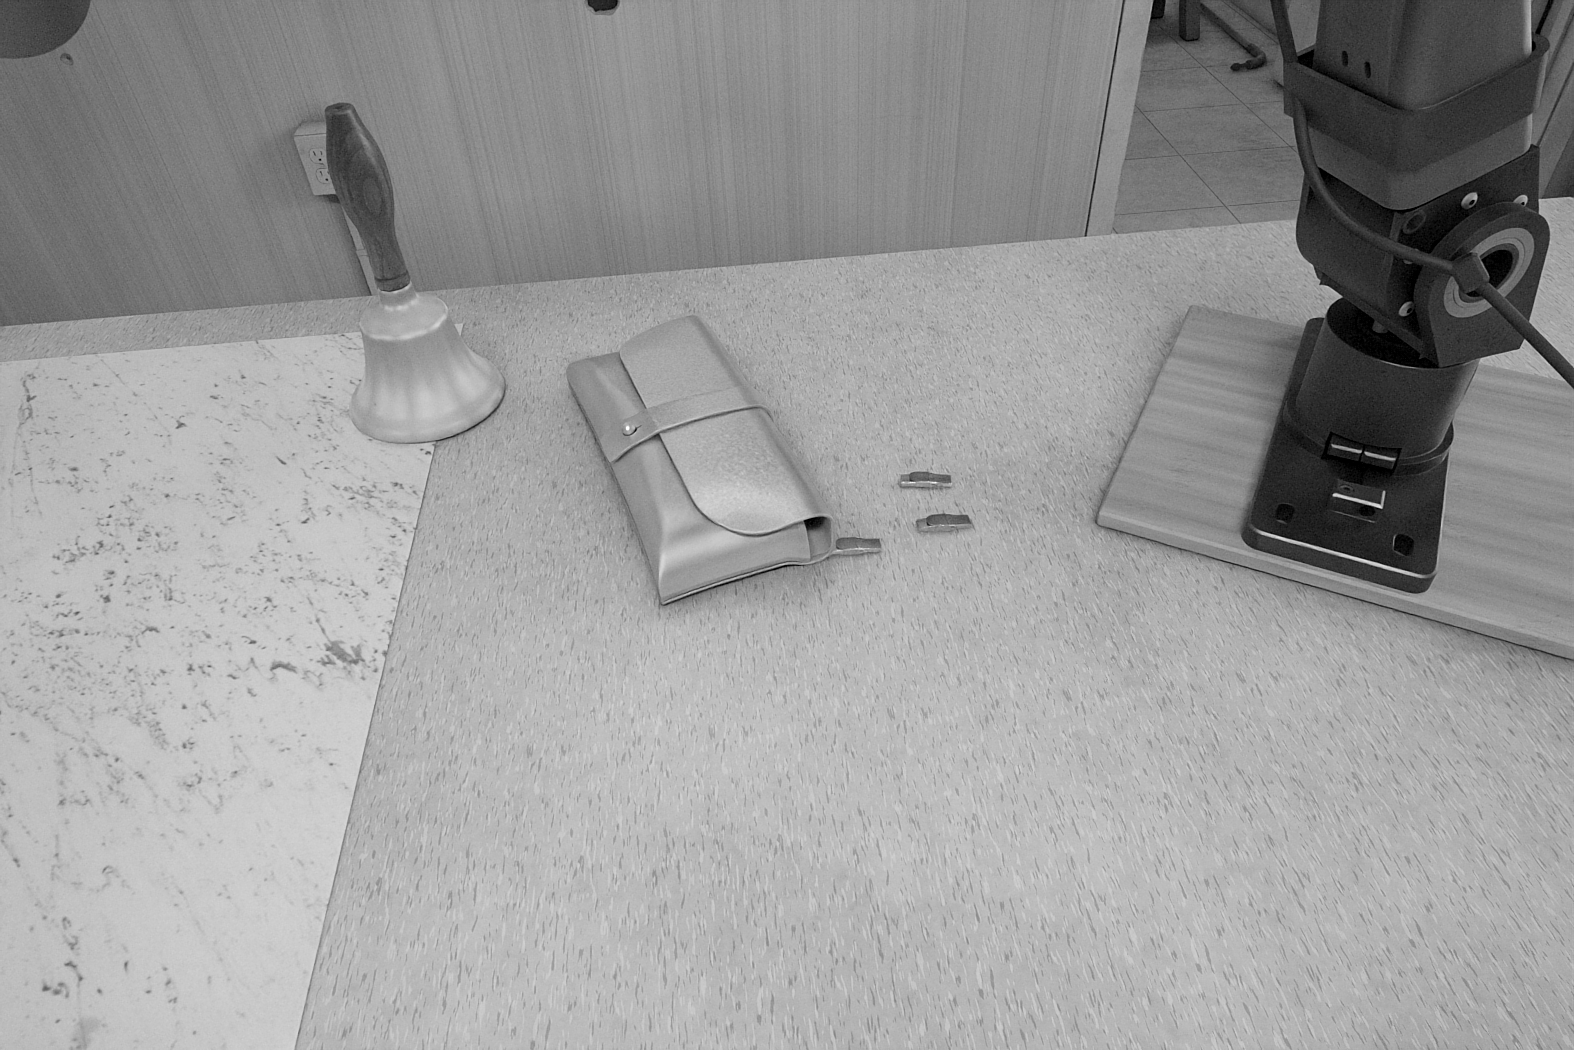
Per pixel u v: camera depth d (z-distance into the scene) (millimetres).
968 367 592
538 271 2292
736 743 412
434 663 447
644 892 367
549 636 456
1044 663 435
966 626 451
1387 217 411
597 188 2182
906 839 378
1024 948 348
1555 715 407
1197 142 2951
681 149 2145
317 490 533
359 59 1973
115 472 549
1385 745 400
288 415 581
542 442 556
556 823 389
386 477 538
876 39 2040
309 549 501
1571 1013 326
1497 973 336
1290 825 377
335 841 385
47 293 2216
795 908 361
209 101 1997
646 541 471
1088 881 364
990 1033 328
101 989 348
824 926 356
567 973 347
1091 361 592
